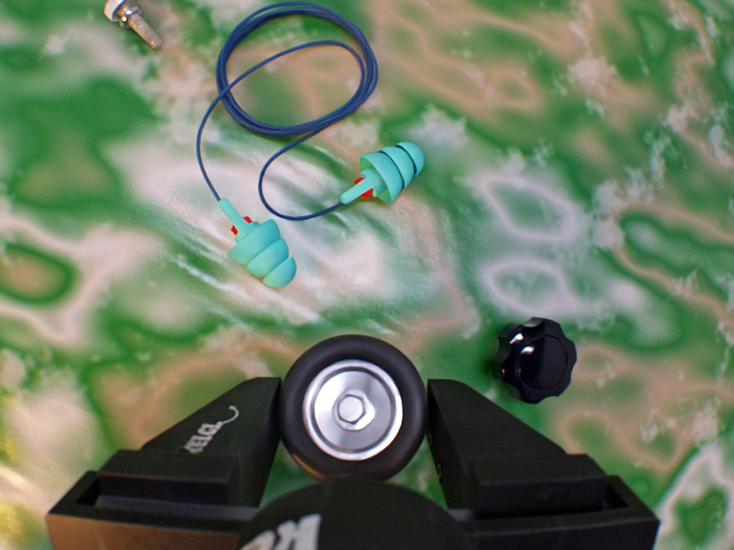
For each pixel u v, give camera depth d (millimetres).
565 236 281
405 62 267
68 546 94
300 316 253
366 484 90
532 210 278
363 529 76
